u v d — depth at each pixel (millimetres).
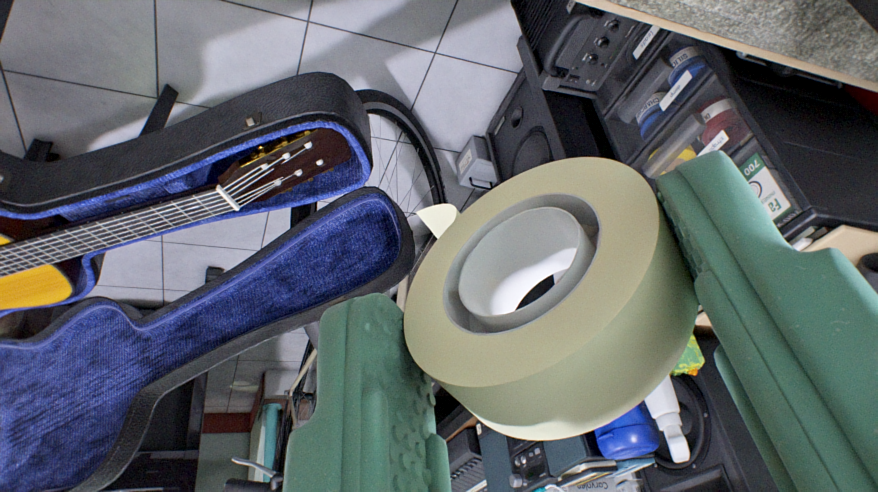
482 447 1300
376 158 1621
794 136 855
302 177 833
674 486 1030
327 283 871
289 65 1326
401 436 97
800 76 1014
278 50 1289
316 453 87
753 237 75
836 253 69
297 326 855
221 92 1364
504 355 92
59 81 1285
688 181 86
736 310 71
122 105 1359
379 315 107
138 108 1372
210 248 1870
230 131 764
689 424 1046
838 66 463
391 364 104
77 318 1032
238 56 1289
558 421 94
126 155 823
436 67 1386
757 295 71
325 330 103
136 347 976
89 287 972
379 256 852
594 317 86
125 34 1211
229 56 1286
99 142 1442
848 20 426
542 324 92
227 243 1859
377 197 868
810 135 878
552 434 97
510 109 1466
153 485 1523
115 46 1231
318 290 872
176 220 833
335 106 753
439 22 1284
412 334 111
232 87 1356
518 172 1397
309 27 1252
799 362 64
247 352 2542
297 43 1281
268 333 856
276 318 882
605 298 87
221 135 768
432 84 1427
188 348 929
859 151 909
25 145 1422
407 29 1288
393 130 1540
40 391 1027
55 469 936
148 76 1302
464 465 1396
